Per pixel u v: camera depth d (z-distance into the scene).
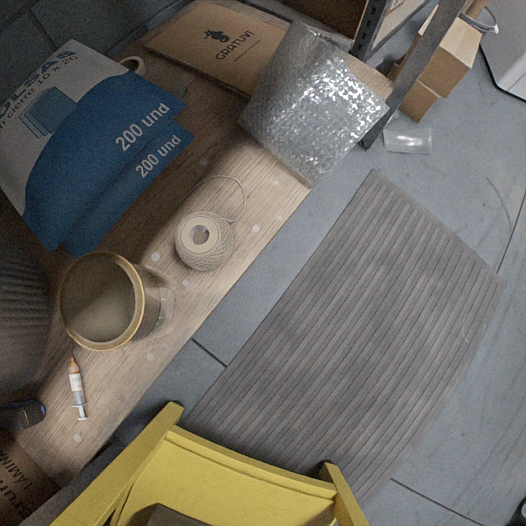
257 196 0.407
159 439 0.375
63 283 0.239
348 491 0.403
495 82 0.734
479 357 0.569
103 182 0.298
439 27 0.293
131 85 0.313
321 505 0.379
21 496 0.281
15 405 0.296
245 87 0.429
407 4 0.668
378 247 0.616
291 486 0.400
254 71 0.436
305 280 0.601
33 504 0.286
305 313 0.590
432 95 0.575
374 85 0.449
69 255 0.390
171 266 0.388
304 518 0.374
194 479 0.389
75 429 0.341
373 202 0.634
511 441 0.519
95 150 0.288
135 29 0.509
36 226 0.289
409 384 0.558
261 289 0.602
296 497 0.383
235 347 0.580
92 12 0.393
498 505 0.478
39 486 0.331
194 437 0.432
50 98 0.289
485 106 0.708
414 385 0.558
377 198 0.636
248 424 0.546
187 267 0.388
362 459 0.527
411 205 0.635
